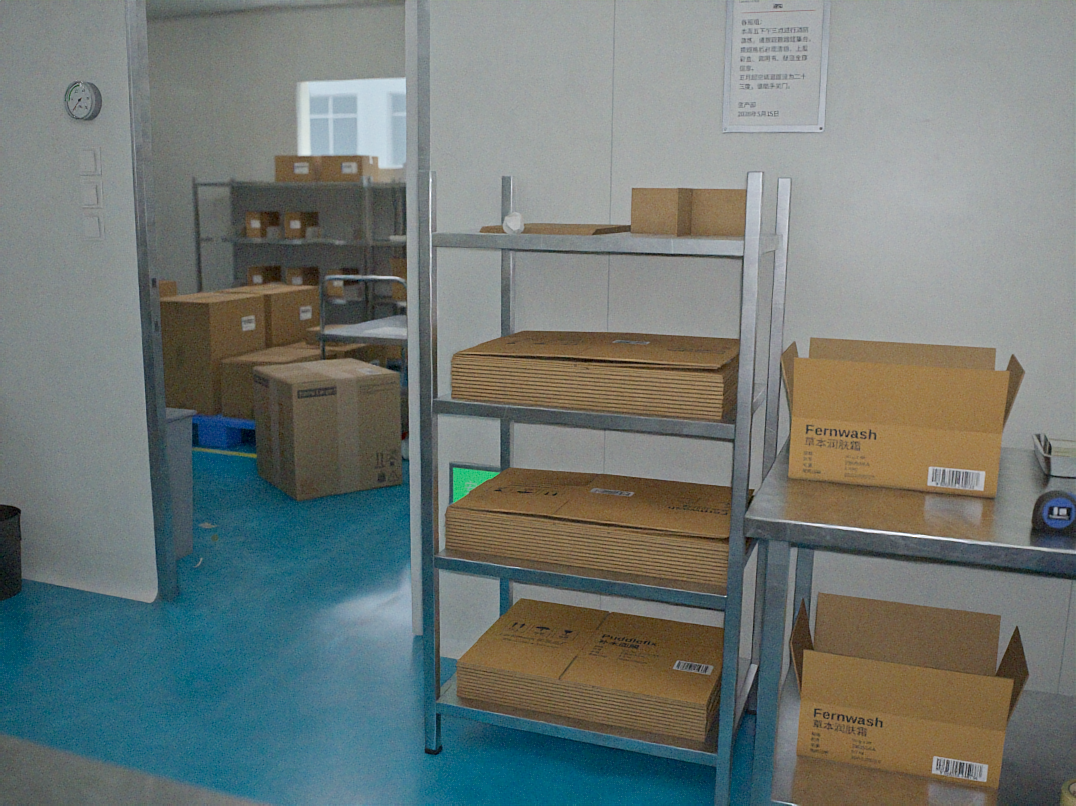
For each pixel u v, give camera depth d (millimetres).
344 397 4456
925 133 2295
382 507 4350
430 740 2408
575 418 2137
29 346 3326
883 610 2256
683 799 2240
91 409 3280
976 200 2284
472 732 2519
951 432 1926
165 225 8607
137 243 3100
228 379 5323
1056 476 2079
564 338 2449
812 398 1994
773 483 2011
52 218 3198
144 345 3159
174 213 8554
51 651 2917
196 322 5329
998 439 1898
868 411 1966
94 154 3088
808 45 2341
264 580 3501
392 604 3313
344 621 3173
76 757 955
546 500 2375
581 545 2243
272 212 8051
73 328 3247
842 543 1752
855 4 2296
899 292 2376
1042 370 2299
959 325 2344
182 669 2826
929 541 1701
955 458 1931
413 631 3070
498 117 2635
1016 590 2403
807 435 2020
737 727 2295
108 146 3074
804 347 2474
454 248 2743
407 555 3770
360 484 4569
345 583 3487
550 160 2608
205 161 8357
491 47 2608
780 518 1788
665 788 2283
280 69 7970
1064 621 2377
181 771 2317
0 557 3244
